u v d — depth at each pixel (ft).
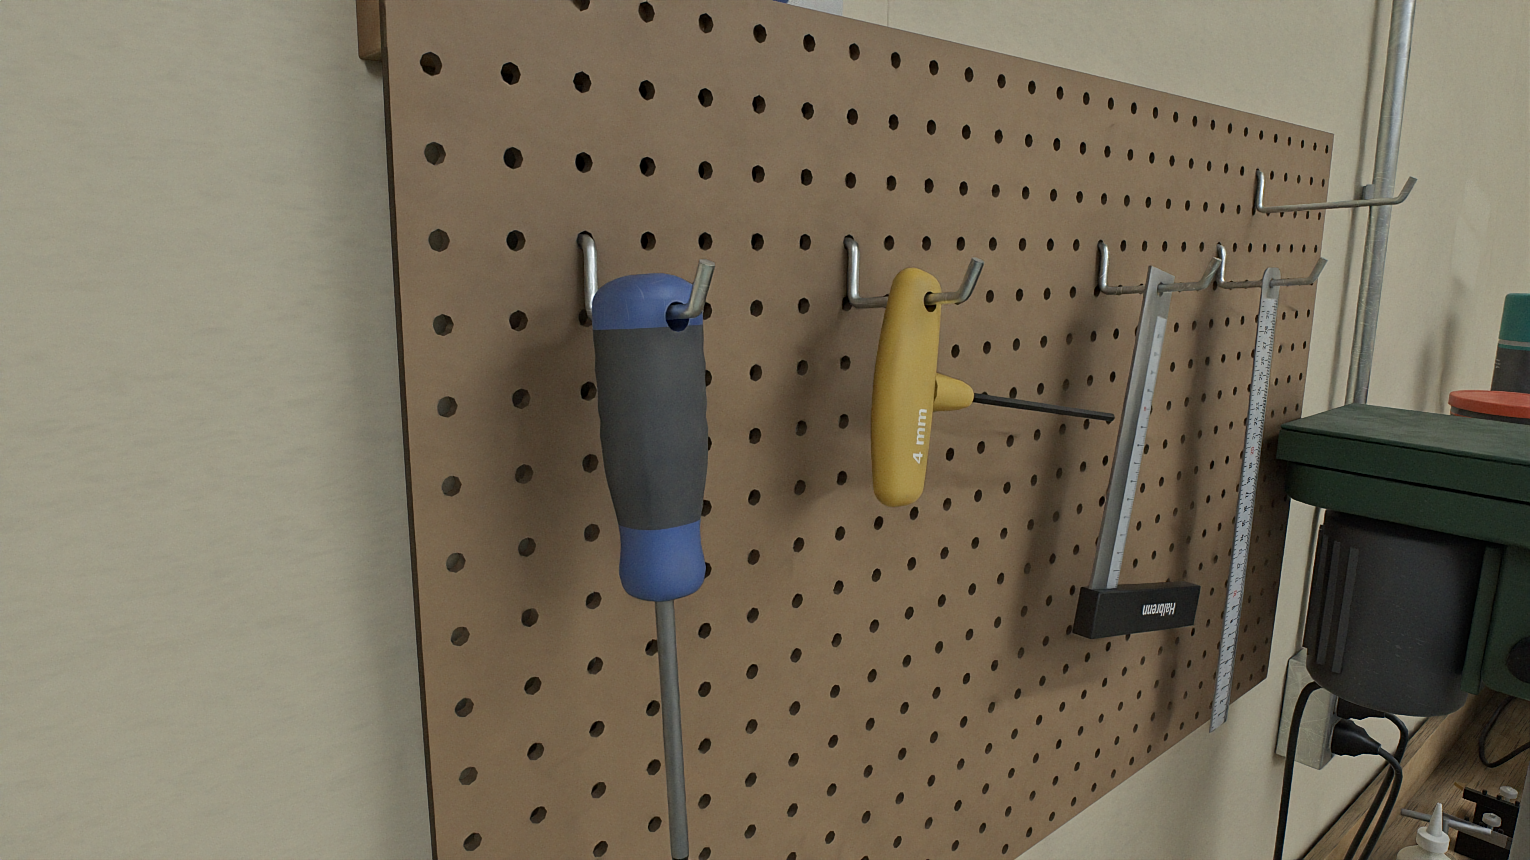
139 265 0.844
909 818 1.630
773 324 1.246
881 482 1.217
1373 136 2.826
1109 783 2.128
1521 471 1.959
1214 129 1.965
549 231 1.015
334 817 1.045
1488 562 2.117
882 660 1.509
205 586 0.922
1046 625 1.828
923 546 1.532
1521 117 4.016
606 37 1.022
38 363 0.806
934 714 1.628
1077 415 1.522
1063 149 1.615
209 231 0.877
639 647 1.185
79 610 0.855
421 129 0.910
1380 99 2.820
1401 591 2.231
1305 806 3.455
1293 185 2.279
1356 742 2.957
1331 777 3.622
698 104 1.114
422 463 0.964
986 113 1.464
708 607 1.250
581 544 1.105
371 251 0.977
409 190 0.912
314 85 0.916
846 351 1.344
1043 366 1.678
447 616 1.008
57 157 0.792
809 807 1.450
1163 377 1.984
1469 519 2.041
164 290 0.860
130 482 0.866
